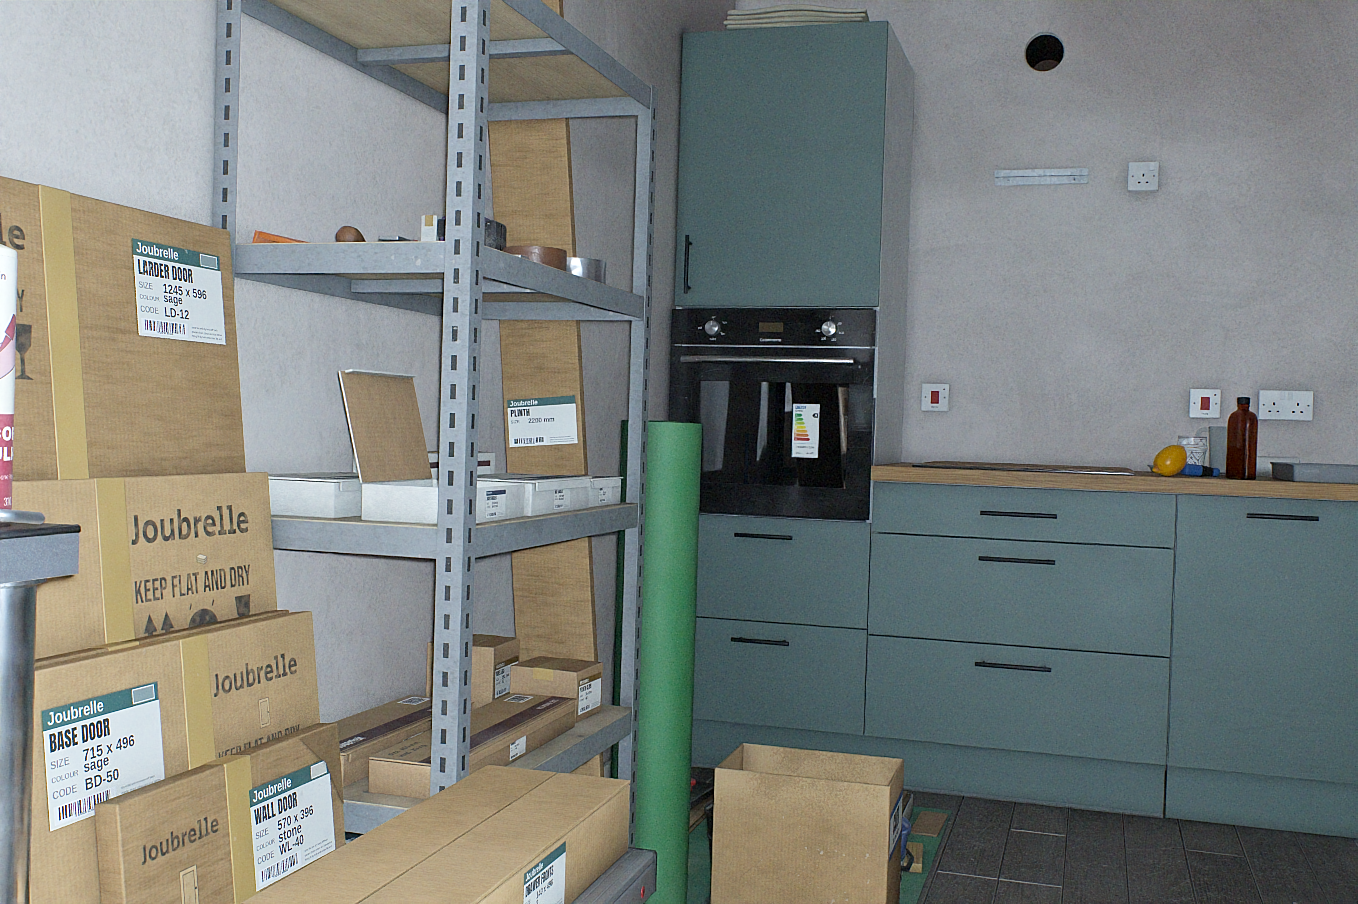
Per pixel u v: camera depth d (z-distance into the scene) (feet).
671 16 12.347
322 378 7.002
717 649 12.582
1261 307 12.908
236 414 5.925
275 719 5.525
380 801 5.907
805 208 12.293
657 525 8.128
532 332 8.284
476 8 5.668
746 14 12.500
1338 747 11.009
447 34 6.838
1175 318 13.140
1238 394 12.976
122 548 5.032
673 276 12.684
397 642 7.862
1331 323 12.726
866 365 12.057
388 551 5.825
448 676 5.736
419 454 6.604
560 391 8.233
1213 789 11.441
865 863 7.901
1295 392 12.702
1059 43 13.599
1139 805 11.622
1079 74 13.387
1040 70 14.454
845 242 12.186
